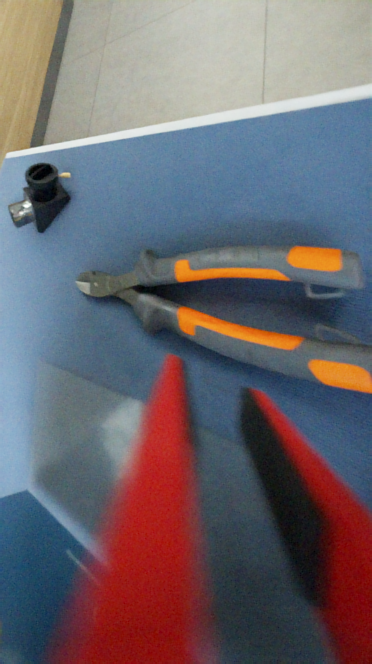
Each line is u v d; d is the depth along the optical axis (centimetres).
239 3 83.4
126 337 22.1
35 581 16.1
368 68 57.9
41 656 12.6
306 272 13.6
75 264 28.1
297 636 12.4
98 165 29.8
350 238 14.7
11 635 13.1
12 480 26.1
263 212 17.9
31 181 28.7
